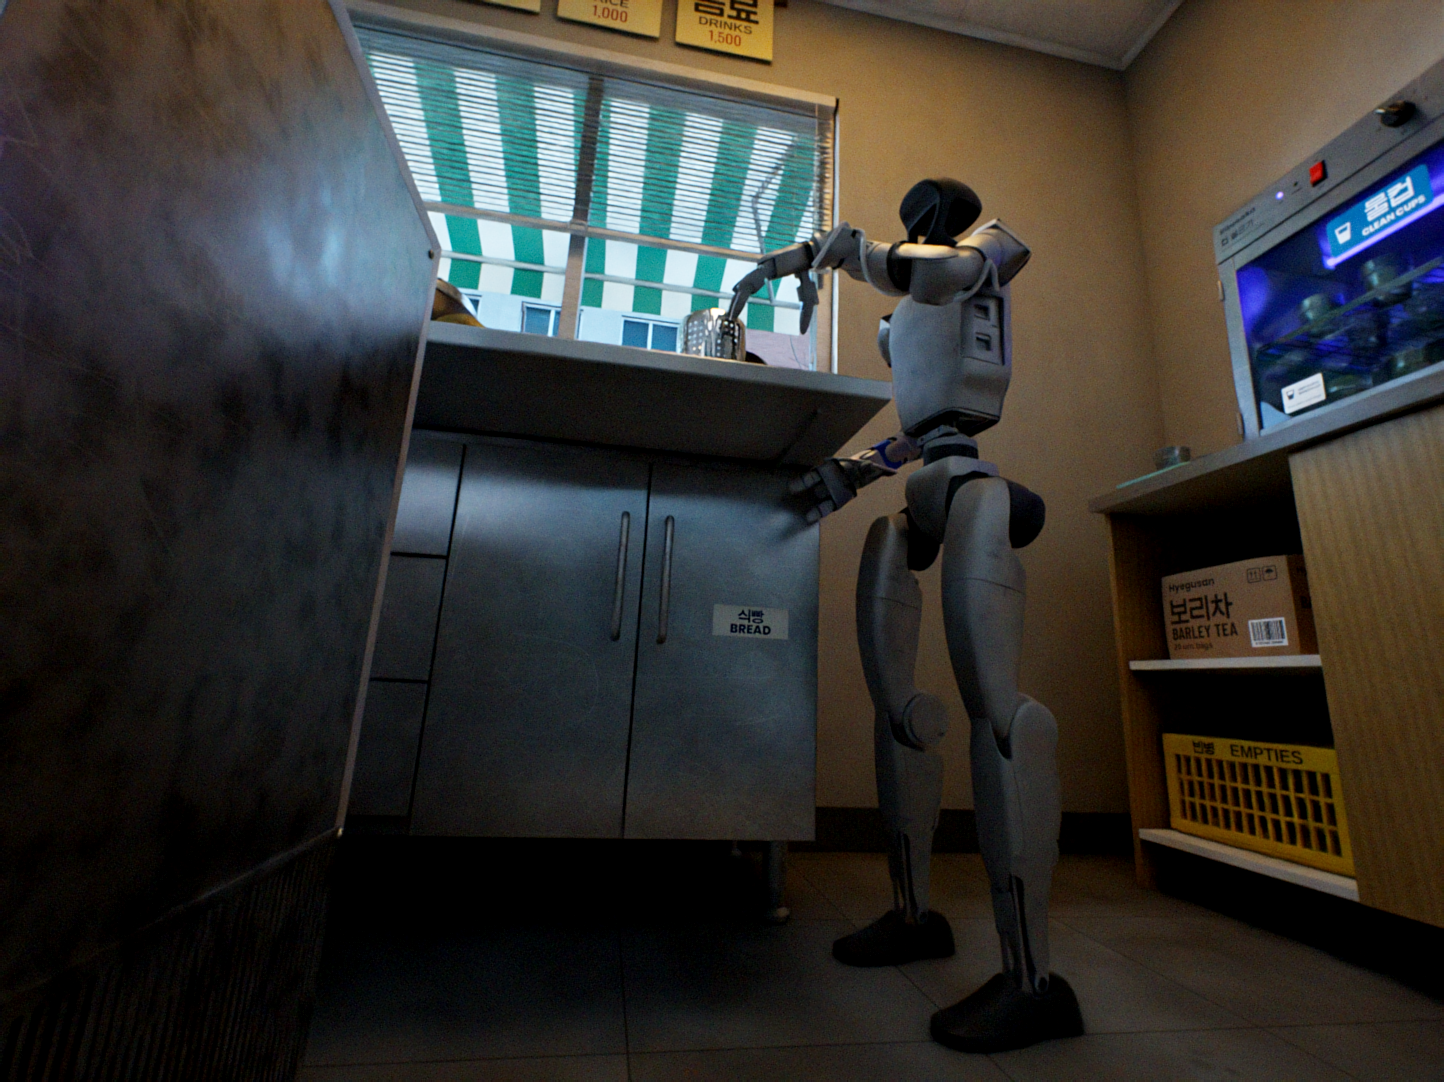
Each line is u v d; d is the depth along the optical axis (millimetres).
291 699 474
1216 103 2026
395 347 616
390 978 846
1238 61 1963
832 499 1153
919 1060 718
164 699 341
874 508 1865
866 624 1098
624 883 1291
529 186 1922
